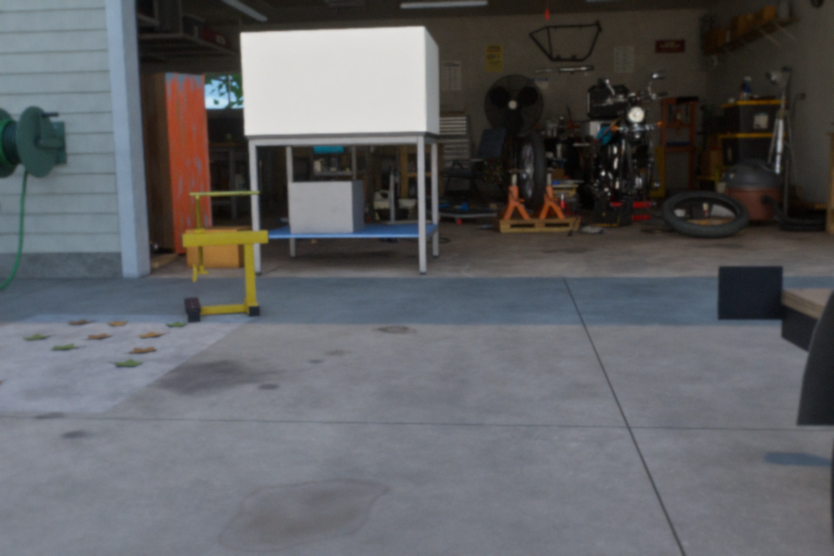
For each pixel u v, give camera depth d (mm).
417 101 4639
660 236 6773
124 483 1759
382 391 2419
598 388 2411
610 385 2458
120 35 4693
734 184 7409
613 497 1644
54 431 2109
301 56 4676
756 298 1852
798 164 8923
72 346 3066
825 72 8152
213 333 3270
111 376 2640
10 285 4665
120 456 1921
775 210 7152
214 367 2734
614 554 1410
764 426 2053
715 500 1622
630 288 4188
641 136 8255
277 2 11813
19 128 4419
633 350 2868
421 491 1690
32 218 4914
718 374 2540
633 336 3088
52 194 4883
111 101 4767
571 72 13242
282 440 2011
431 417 2169
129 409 2285
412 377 2567
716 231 6473
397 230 5079
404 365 2716
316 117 4712
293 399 2353
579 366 2665
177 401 2354
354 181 4999
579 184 10461
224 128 13959
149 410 2273
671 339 3027
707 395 2323
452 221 8719
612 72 13240
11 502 1671
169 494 1697
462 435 2025
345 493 1687
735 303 1858
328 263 5399
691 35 13041
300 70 4687
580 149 11865
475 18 13349
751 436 1982
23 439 2052
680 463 1818
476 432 2045
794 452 1872
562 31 13236
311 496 1675
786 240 6305
